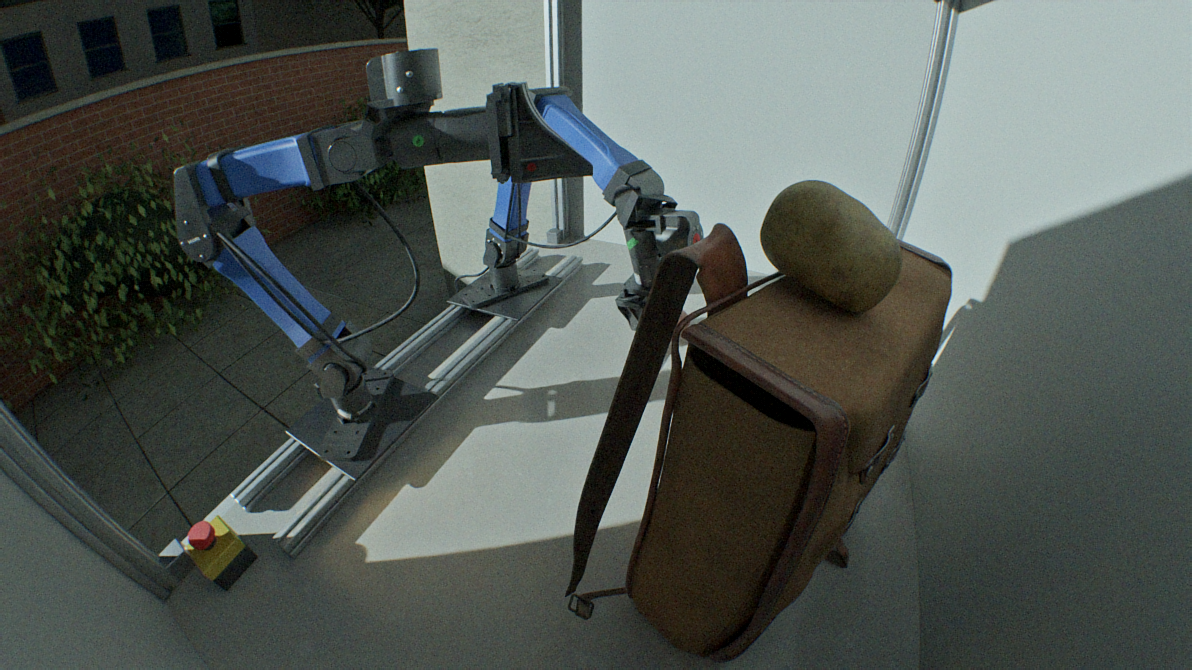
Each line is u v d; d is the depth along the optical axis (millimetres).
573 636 408
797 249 237
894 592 420
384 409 634
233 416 1621
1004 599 259
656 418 680
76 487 265
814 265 229
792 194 240
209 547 383
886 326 237
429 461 600
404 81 329
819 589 438
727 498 234
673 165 1040
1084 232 255
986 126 465
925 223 718
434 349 823
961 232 547
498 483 574
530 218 1587
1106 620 144
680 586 310
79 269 1409
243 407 1674
